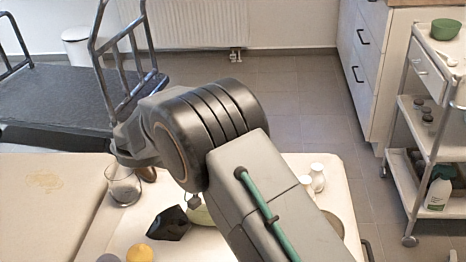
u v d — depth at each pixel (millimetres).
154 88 2332
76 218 994
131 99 2150
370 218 1817
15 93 2389
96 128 2030
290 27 3087
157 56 3317
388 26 1700
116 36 1957
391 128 1855
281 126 2442
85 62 2975
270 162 364
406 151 1860
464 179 1693
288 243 323
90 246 917
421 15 1660
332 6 2962
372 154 2178
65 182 1103
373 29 1918
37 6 3131
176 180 414
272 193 349
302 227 341
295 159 1120
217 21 2965
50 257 899
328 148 2243
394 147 2107
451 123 1590
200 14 2940
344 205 974
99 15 1694
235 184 345
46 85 2448
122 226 958
